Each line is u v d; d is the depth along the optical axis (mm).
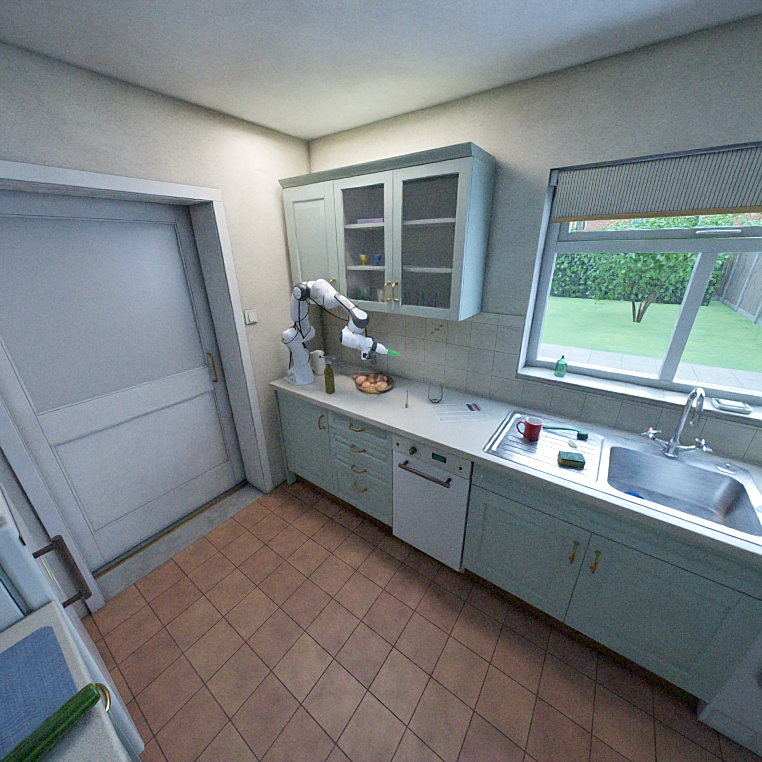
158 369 1981
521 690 1380
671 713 1306
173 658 1503
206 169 1703
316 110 1686
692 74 1136
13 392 1495
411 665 1467
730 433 1371
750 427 1328
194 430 2241
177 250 1929
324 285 1855
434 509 1728
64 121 1263
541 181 1485
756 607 1036
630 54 1205
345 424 1969
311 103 1604
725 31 1068
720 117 1130
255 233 1998
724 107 1118
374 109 1683
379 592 1780
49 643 763
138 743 1162
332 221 1866
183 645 1553
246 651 1526
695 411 1195
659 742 1231
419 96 1545
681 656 1224
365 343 1796
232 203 1848
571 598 1422
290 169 2100
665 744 1226
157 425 2040
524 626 1612
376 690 1386
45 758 591
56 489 1694
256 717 1310
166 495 2172
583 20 1038
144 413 1958
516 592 1592
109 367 1781
